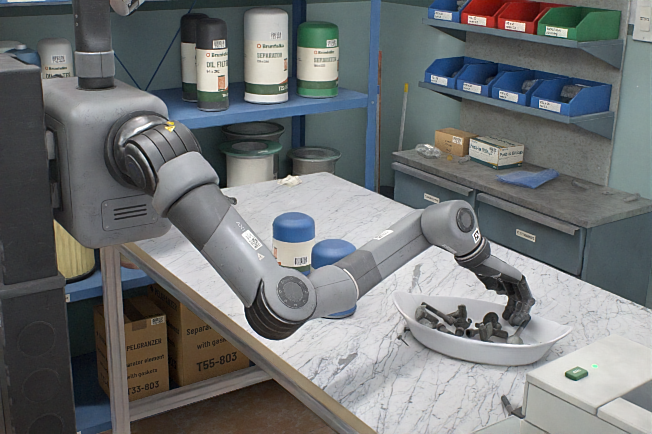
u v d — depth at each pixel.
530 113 2.457
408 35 3.150
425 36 3.076
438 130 2.879
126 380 2.436
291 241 1.813
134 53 2.788
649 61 2.355
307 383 1.480
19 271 1.429
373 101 2.802
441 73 2.852
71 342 2.942
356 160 3.425
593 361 1.020
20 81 1.346
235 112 2.542
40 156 1.395
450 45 2.979
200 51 2.494
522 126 2.748
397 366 1.520
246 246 1.310
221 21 2.486
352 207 2.354
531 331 1.613
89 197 1.406
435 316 1.682
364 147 3.430
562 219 2.302
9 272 1.421
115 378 2.414
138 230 1.467
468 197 2.590
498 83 2.586
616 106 2.450
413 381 1.472
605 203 2.376
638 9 2.345
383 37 3.269
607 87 2.427
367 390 1.441
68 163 1.407
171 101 2.676
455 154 2.831
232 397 2.964
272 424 2.811
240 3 2.952
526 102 2.483
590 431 0.936
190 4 2.851
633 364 1.014
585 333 1.656
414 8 3.099
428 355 1.561
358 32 3.262
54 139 1.432
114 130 1.384
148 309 2.673
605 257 2.318
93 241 1.432
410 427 1.338
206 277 1.880
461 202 1.484
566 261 2.318
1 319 1.423
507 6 2.523
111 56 1.481
